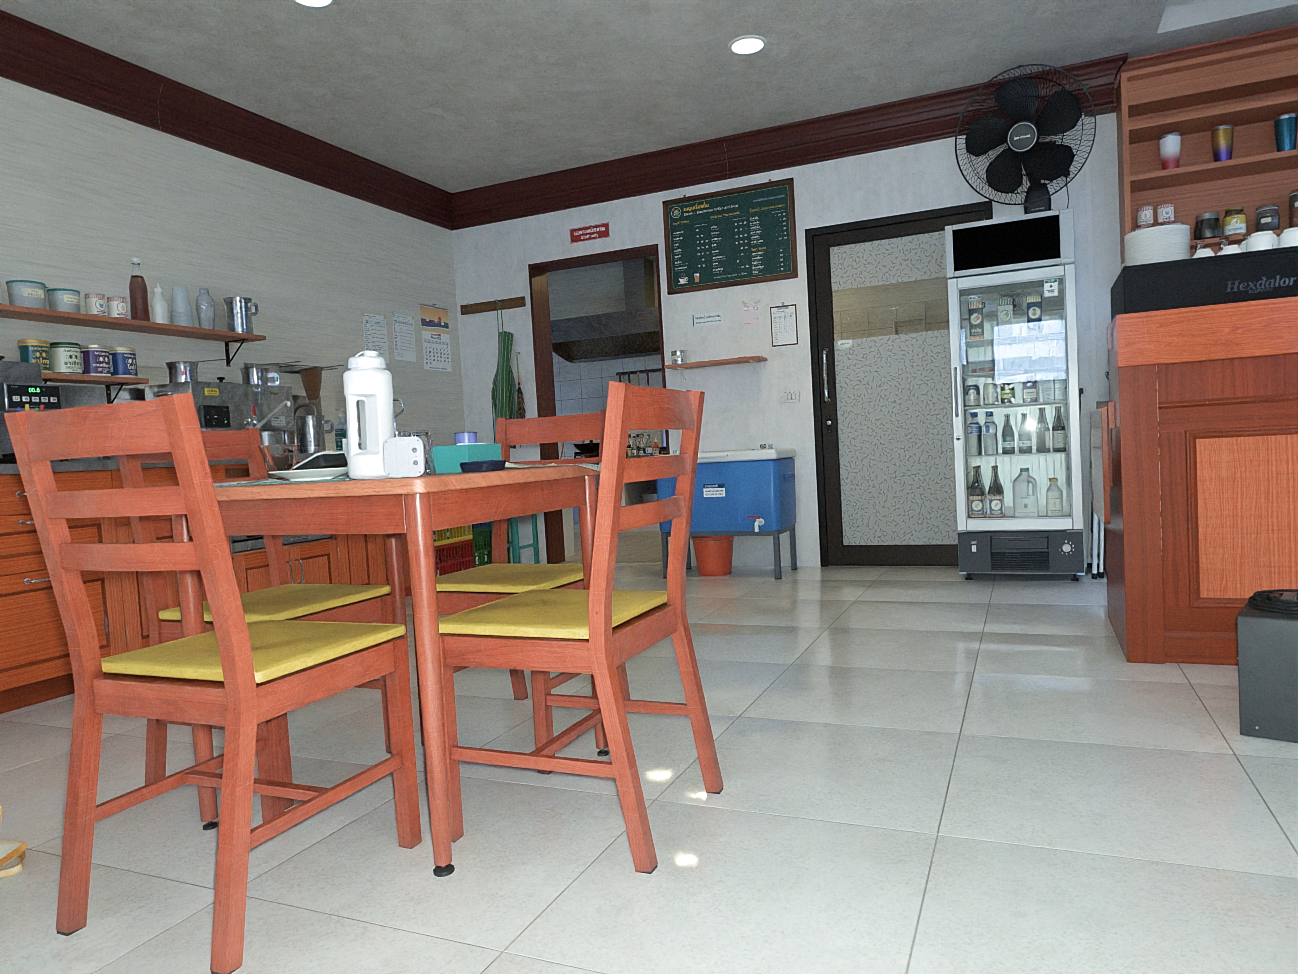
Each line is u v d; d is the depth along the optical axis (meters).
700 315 5.447
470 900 1.512
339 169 5.125
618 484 1.553
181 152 4.187
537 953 1.340
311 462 1.926
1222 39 4.269
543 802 1.921
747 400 5.365
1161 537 2.713
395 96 4.388
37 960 1.400
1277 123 4.134
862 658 3.015
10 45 3.469
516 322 5.990
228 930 1.328
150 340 4.007
